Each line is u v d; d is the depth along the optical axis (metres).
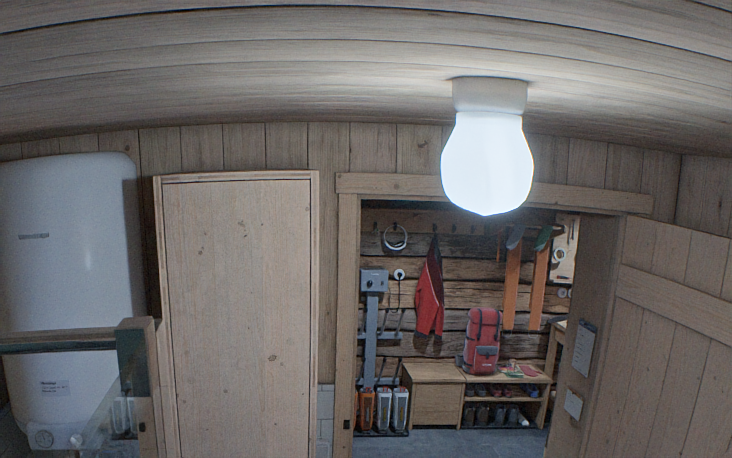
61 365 1.526
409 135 1.636
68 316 1.474
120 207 1.454
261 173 1.316
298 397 1.564
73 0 0.329
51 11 0.348
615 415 1.843
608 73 0.518
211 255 1.408
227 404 1.581
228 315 1.474
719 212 1.438
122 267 1.514
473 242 4.473
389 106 1.118
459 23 0.401
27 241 1.381
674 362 1.523
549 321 4.239
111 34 0.434
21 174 1.310
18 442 2.035
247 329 1.488
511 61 0.533
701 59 0.375
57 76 0.613
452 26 0.413
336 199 1.737
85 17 0.376
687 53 0.368
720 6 0.242
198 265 1.420
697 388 1.433
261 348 1.509
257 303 1.457
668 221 1.677
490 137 0.681
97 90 0.766
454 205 4.358
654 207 1.662
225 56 0.574
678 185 1.638
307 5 0.376
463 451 4.463
